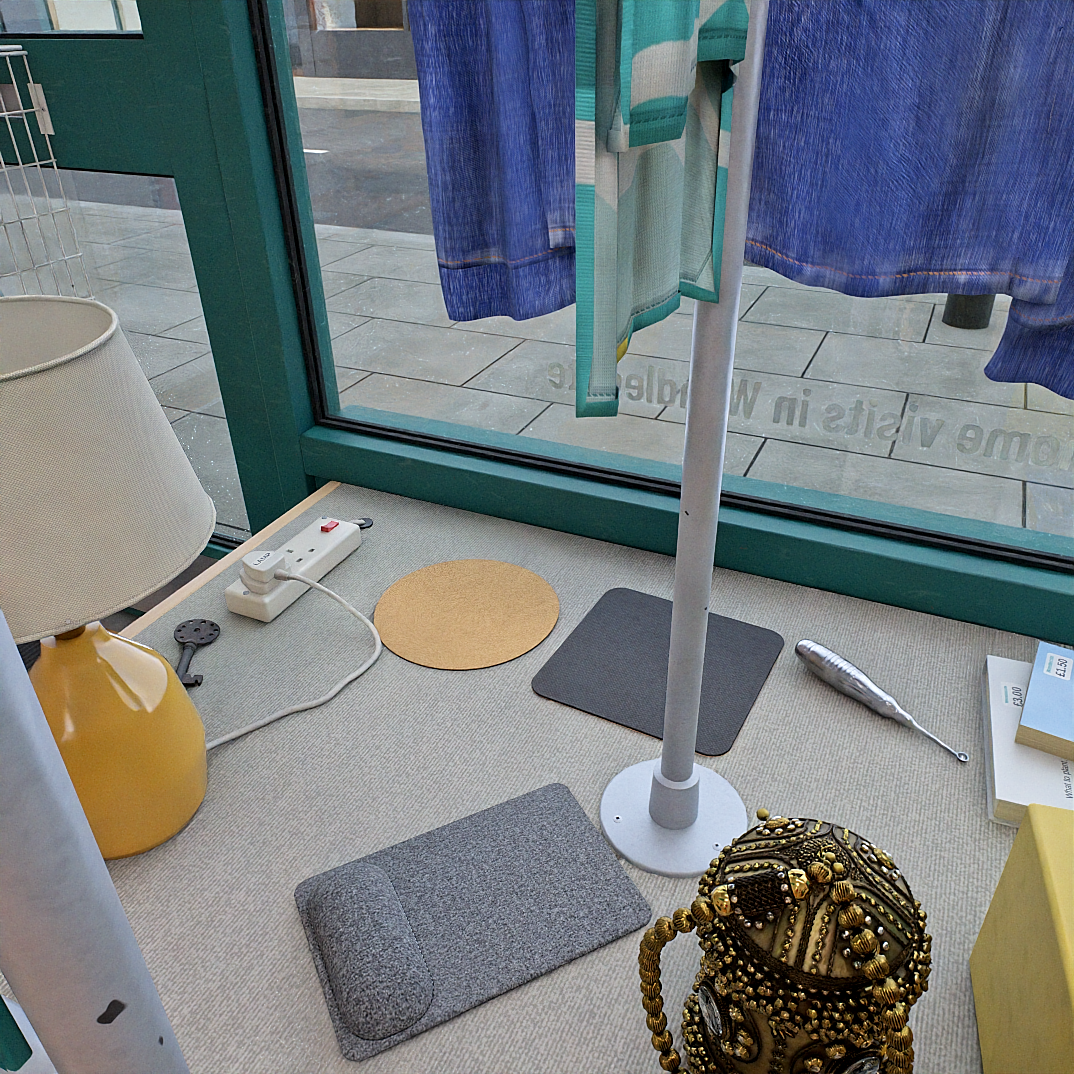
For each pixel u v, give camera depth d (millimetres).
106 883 144
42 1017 143
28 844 125
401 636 934
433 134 641
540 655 908
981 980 576
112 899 145
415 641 927
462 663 895
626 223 381
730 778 763
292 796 754
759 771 770
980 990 576
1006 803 710
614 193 330
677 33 313
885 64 503
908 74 505
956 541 961
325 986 603
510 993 603
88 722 641
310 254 1171
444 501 1170
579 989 605
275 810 741
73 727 638
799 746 794
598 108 312
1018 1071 488
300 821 731
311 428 1243
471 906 654
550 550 1076
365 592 1007
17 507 505
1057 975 452
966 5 477
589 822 718
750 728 814
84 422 523
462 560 1056
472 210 679
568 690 857
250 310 1152
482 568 1041
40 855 128
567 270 665
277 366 1179
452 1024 586
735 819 719
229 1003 600
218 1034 583
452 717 832
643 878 679
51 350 640
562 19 568
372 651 917
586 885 667
